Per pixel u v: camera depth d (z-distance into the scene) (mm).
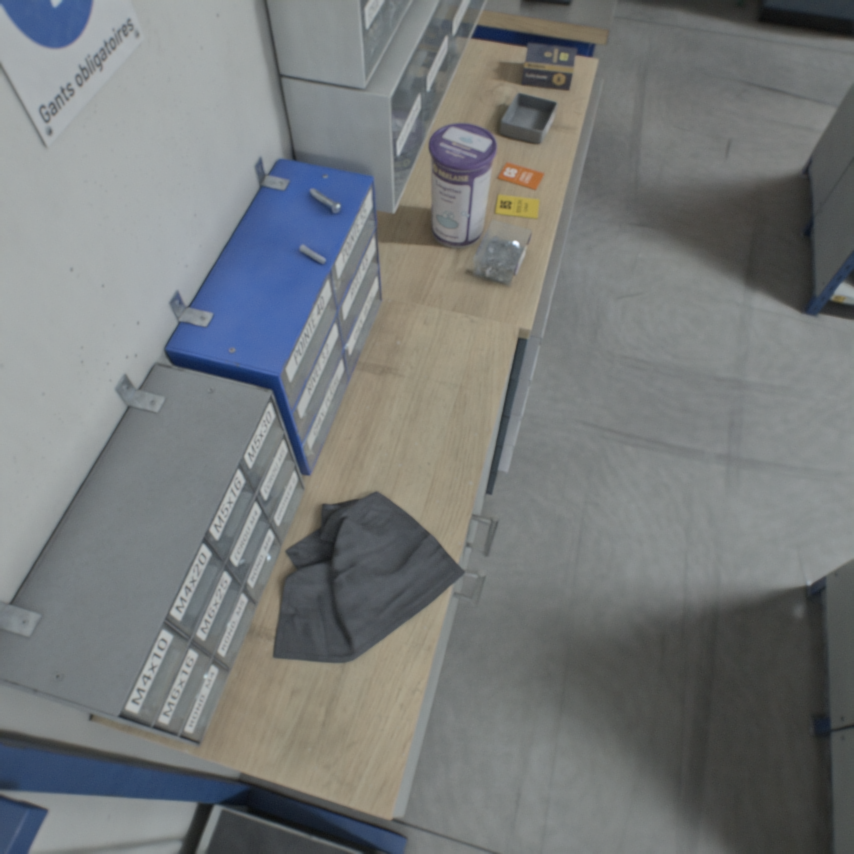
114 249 675
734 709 1667
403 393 1095
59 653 620
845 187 2233
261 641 890
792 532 1911
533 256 1311
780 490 1979
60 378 642
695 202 2620
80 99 578
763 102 2957
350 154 1007
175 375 783
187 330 817
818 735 1633
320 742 827
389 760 818
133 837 1067
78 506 696
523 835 1526
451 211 1240
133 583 655
